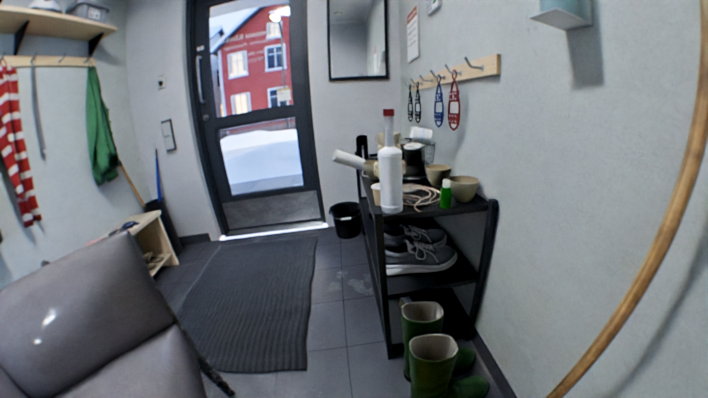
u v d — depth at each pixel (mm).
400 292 816
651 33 188
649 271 209
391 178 661
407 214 672
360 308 1174
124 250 362
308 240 1767
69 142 599
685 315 206
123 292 347
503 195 682
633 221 303
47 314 166
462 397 690
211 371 611
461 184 730
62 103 484
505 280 715
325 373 838
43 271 190
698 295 189
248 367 807
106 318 296
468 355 858
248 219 1916
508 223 675
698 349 174
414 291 801
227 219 1863
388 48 1505
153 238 1296
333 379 817
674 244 232
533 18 318
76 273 253
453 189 760
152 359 345
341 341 988
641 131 262
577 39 324
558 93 414
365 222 1304
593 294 394
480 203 774
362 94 1616
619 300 333
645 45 206
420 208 742
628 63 247
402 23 1359
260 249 1654
